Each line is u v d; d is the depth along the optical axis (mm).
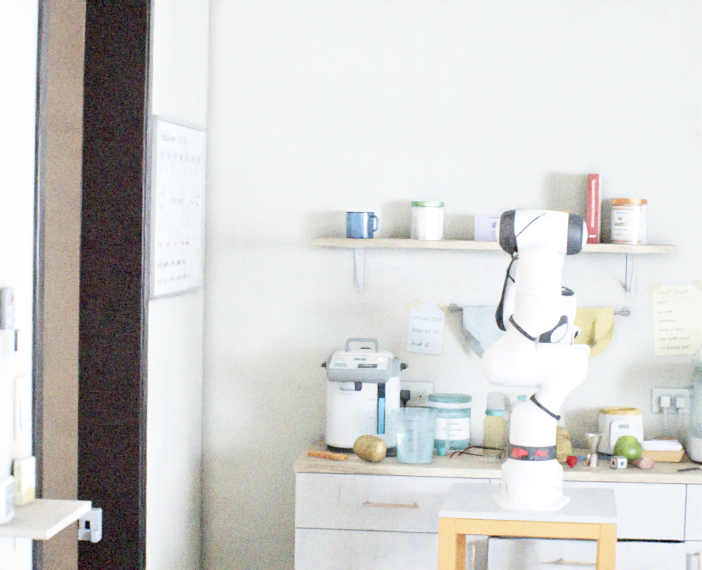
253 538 5012
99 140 4125
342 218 4946
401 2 4903
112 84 4117
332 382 4712
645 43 4834
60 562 4356
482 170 4898
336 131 4938
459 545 4207
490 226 4778
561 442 4562
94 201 4133
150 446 4291
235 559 5021
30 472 3105
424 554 4484
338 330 4961
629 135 4849
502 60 4879
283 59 4946
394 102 4917
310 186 4953
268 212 4969
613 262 4868
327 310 4962
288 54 4944
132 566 4159
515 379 3955
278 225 4967
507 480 3937
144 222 4134
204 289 4996
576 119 4863
